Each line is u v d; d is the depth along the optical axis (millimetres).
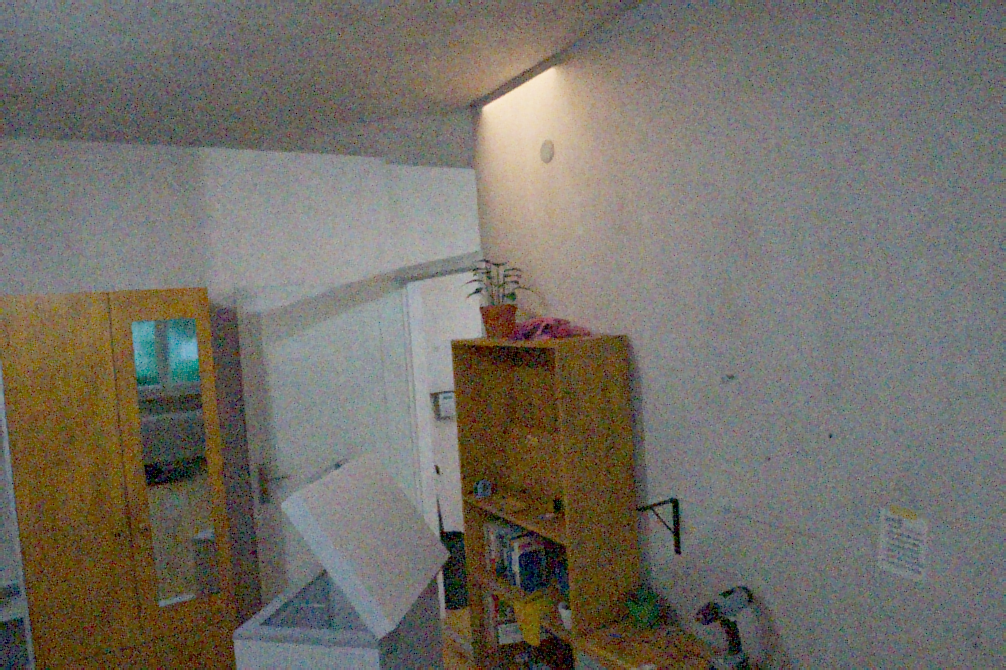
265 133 3141
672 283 1997
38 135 2871
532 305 2647
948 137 1313
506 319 2511
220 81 2417
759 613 1807
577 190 2349
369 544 2278
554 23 2120
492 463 2715
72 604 2477
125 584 2576
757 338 1751
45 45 1980
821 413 1607
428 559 2528
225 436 3353
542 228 2548
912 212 1387
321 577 2718
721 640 1931
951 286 1332
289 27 2011
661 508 2109
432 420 4139
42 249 2934
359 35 2110
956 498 1351
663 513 2103
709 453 1923
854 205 1495
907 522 1442
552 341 2067
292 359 3392
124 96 2486
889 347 1452
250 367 3282
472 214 4295
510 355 2763
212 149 3321
